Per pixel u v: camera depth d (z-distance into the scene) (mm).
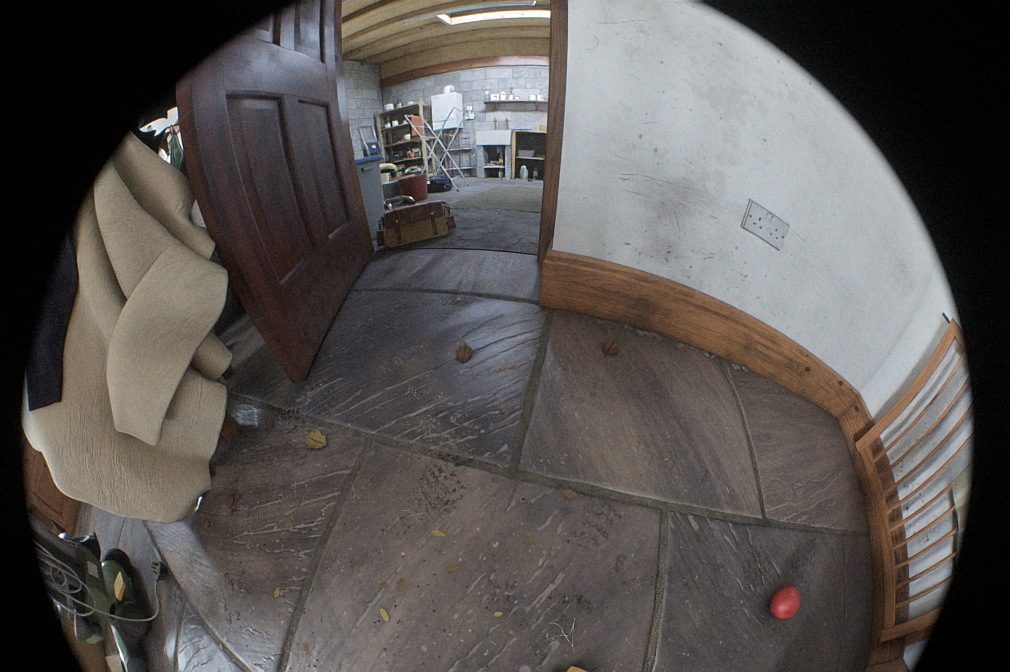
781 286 417
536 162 3115
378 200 1152
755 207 298
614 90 218
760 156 181
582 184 455
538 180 3114
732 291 520
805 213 211
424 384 595
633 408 562
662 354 671
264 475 467
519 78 1731
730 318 571
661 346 690
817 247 253
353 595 359
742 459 487
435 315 751
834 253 219
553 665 308
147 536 320
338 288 773
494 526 431
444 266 955
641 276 598
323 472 476
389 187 1947
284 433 526
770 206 271
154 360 198
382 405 565
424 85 1892
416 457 497
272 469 476
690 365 652
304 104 242
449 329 709
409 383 599
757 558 361
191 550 344
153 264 127
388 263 1019
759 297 485
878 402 314
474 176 3535
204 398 331
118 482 164
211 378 359
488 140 2606
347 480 473
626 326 722
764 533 386
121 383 139
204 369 333
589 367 629
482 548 412
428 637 332
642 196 430
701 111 173
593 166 407
